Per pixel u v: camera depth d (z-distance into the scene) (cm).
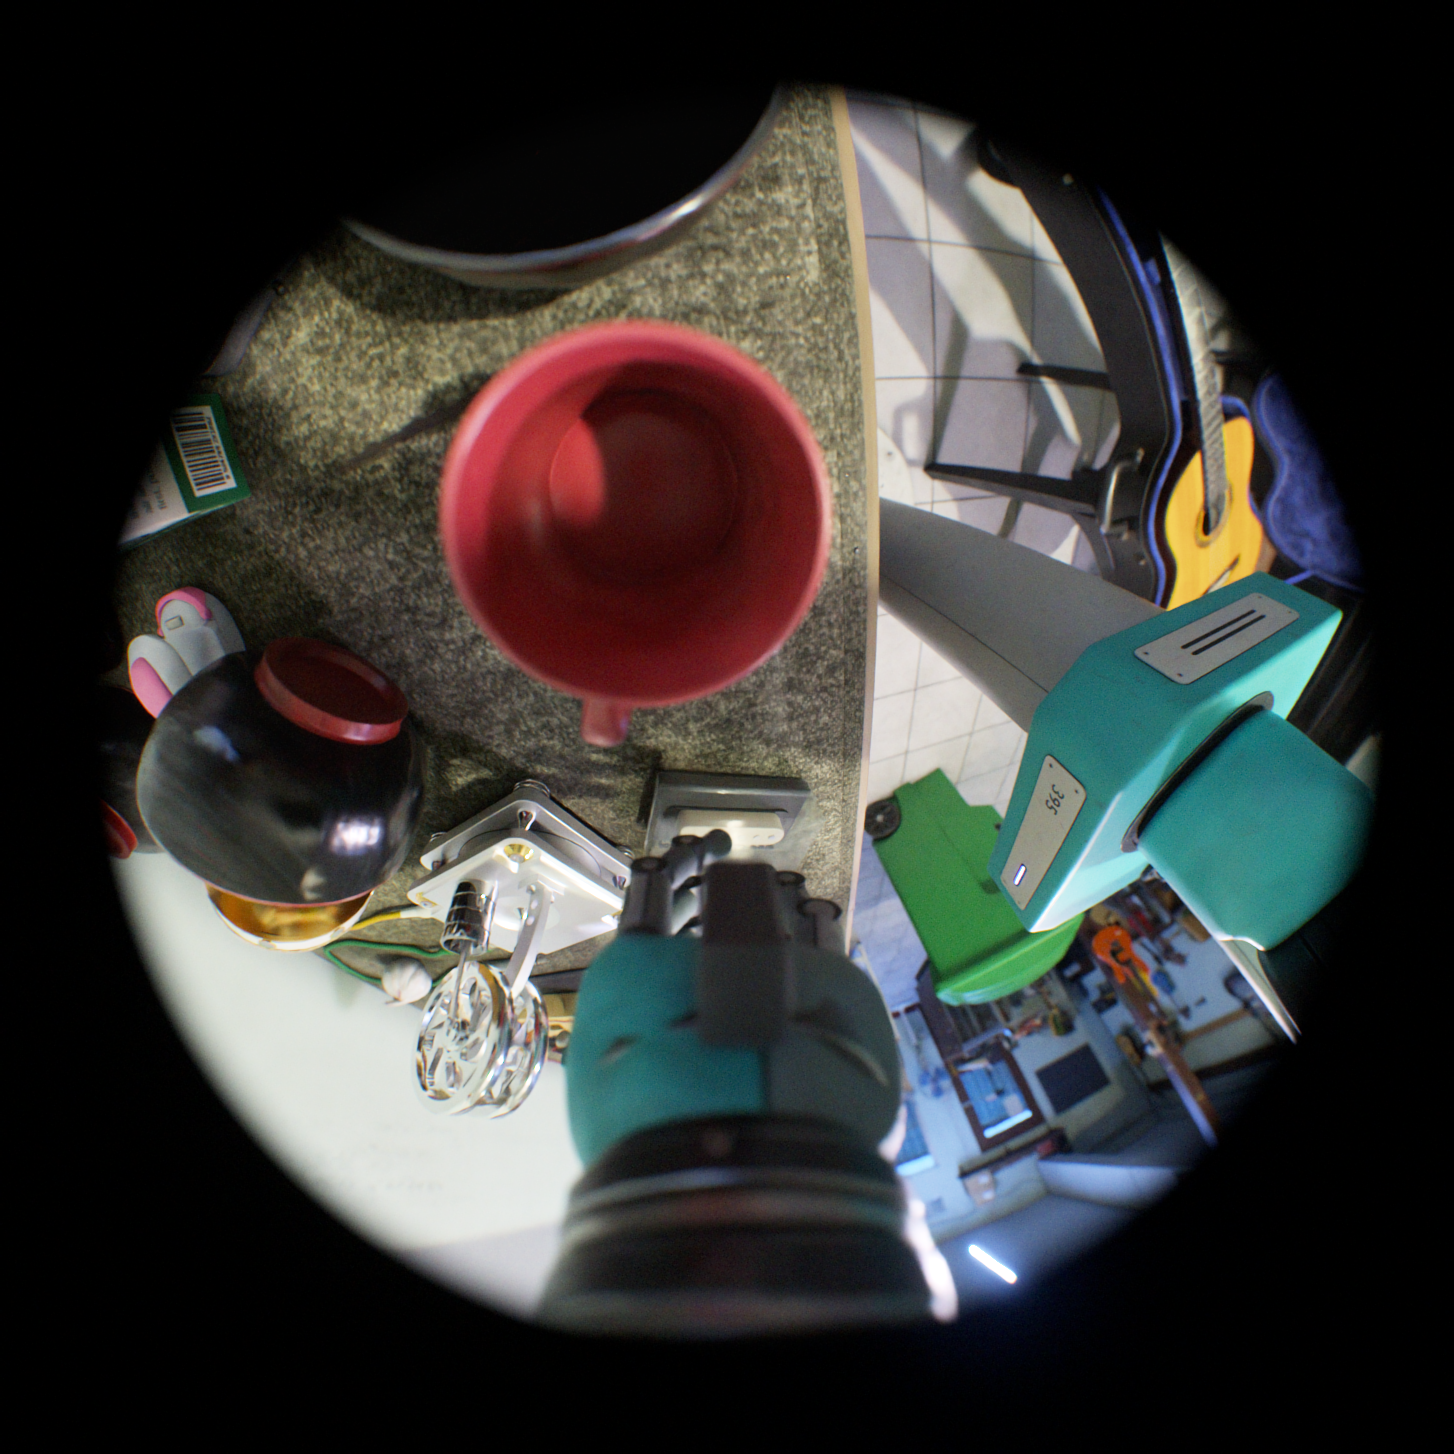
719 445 14.6
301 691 10.7
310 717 10.8
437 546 14.7
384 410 11.2
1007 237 56.9
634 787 25.1
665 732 23.1
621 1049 6.4
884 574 53.8
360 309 8.8
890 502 60.7
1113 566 61.8
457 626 17.0
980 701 143.9
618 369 8.1
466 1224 31.2
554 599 11.8
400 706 14.9
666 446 14.2
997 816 135.6
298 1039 25.8
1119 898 326.5
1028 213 52.9
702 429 14.1
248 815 8.7
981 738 157.4
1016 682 33.8
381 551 14.2
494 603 8.5
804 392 14.2
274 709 10.1
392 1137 30.0
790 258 11.0
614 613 13.8
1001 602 35.4
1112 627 26.1
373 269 8.1
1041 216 27.1
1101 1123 310.2
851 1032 6.9
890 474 85.3
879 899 229.7
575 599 13.0
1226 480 41.6
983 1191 285.2
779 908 6.7
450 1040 14.1
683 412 13.6
